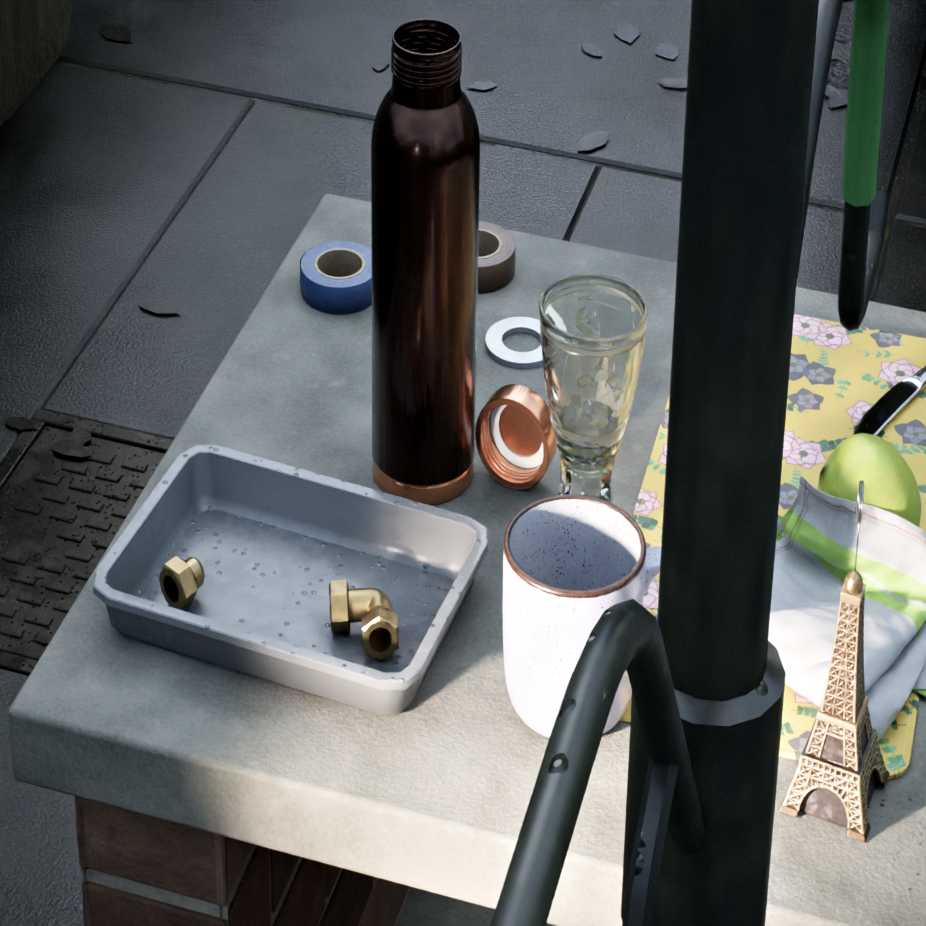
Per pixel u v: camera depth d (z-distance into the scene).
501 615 1.588
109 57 4.115
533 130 3.953
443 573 1.614
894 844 1.434
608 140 3.933
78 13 4.238
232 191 3.784
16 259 3.617
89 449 3.258
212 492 1.667
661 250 3.678
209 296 3.552
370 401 1.771
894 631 1.539
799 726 1.506
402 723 1.506
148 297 3.547
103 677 1.532
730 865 0.534
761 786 0.529
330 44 4.169
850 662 1.408
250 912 1.616
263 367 1.801
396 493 1.677
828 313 1.874
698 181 0.475
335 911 1.825
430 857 1.453
